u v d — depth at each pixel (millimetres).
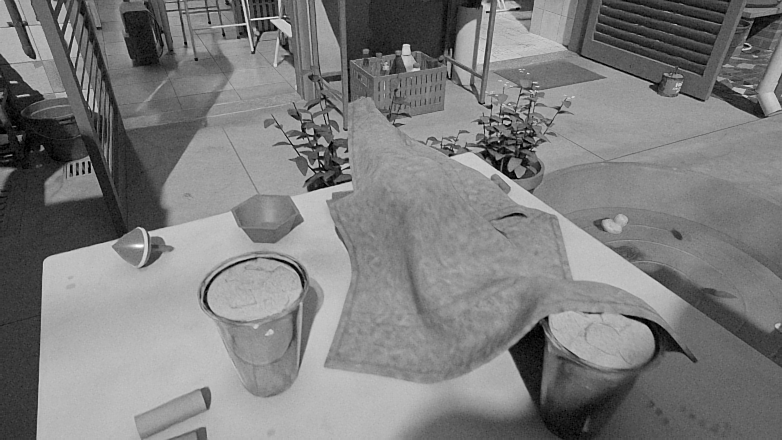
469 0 3058
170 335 574
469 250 590
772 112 2786
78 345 561
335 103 2972
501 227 727
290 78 3307
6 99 2314
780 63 2707
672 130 2719
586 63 3639
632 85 3276
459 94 3118
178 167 2319
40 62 2328
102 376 528
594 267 682
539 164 1234
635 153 2499
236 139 2565
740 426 492
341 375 532
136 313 601
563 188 1900
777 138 2651
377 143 714
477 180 796
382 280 623
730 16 2803
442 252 569
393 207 594
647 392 521
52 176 2237
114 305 612
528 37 4174
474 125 2745
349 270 669
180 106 2899
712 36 2915
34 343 1469
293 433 477
